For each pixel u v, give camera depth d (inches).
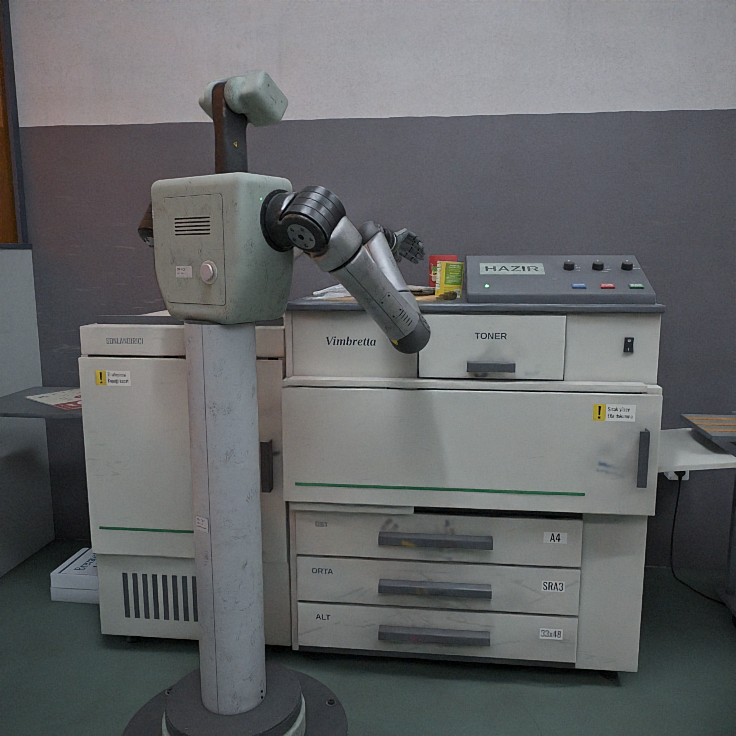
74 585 92.17
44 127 102.82
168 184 56.41
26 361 105.33
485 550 71.84
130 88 100.41
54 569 102.60
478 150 96.23
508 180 96.42
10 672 77.15
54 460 111.53
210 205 53.79
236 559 59.38
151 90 100.10
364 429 69.35
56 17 99.98
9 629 86.07
